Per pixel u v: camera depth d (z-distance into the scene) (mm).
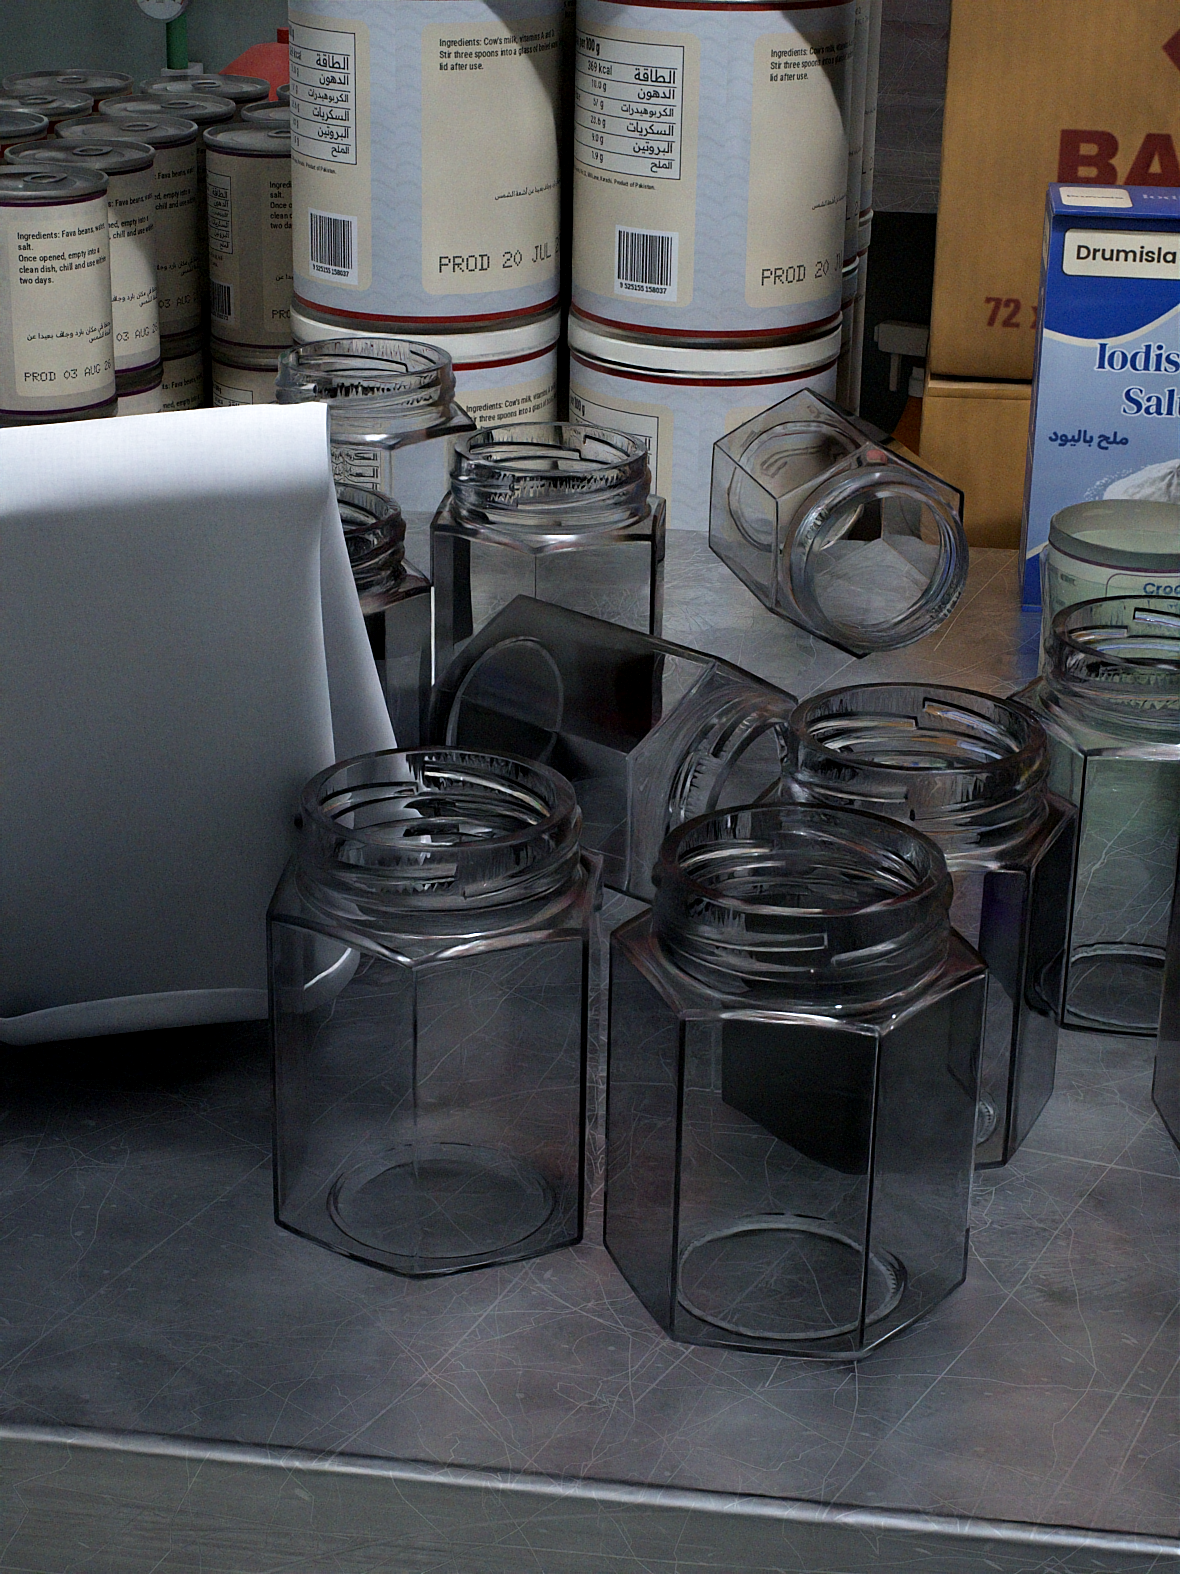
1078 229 1006
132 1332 604
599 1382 590
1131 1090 713
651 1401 584
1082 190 1035
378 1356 598
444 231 1285
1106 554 927
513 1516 561
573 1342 604
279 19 3284
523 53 1274
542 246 1319
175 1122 689
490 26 1259
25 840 635
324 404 558
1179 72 1122
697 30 1235
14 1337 601
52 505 551
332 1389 586
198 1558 576
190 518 556
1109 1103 706
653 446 1307
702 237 1267
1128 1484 561
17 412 1351
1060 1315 617
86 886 657
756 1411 582
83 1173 665
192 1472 568
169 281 1490
